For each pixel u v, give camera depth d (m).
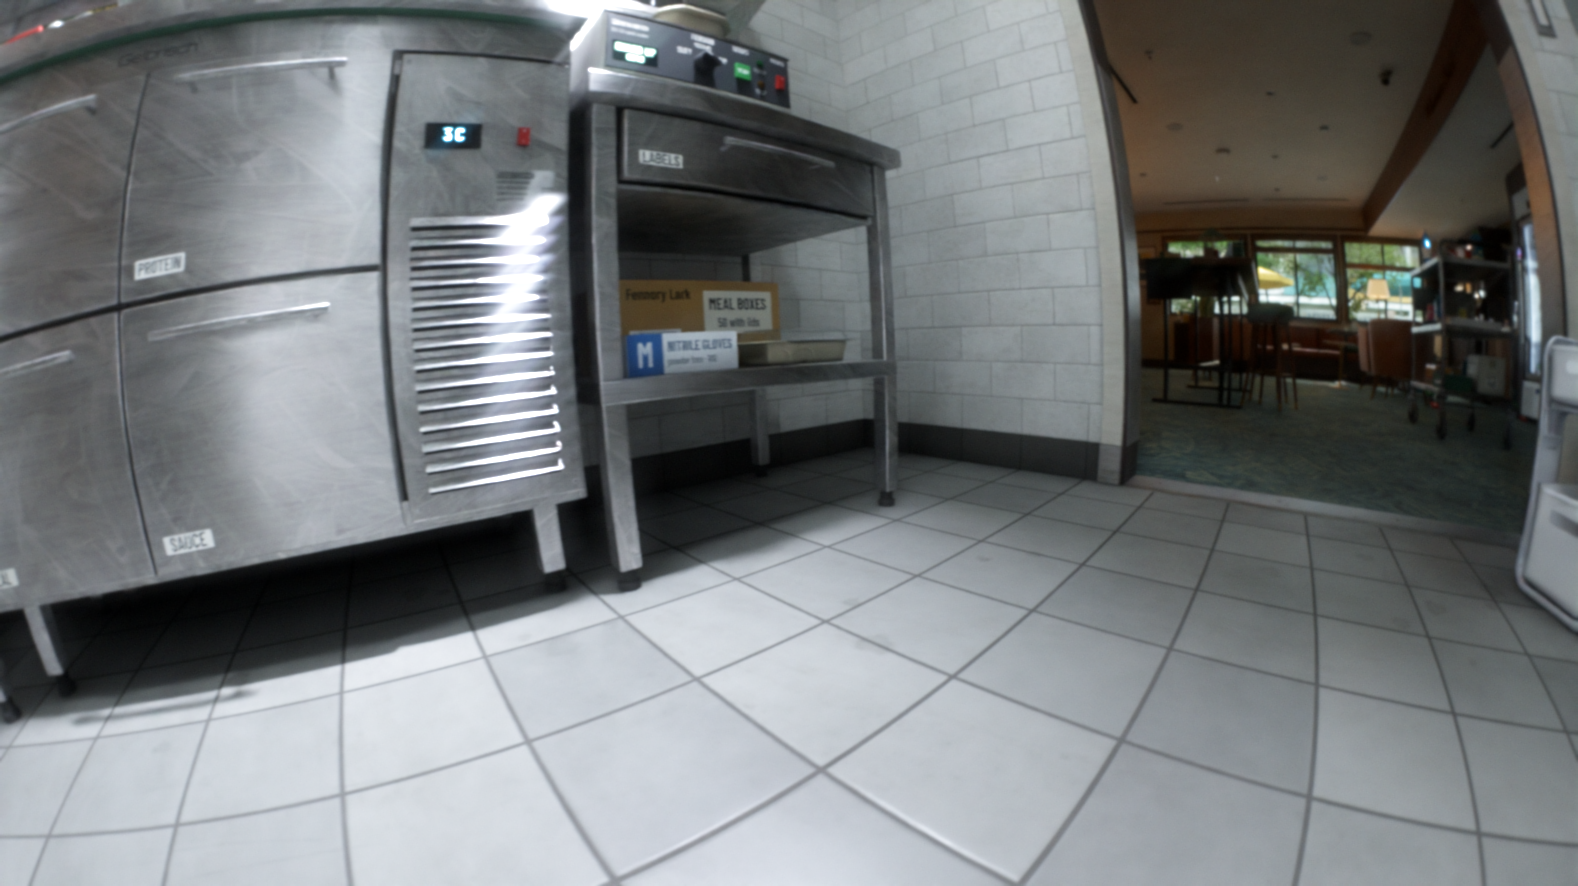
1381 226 3.933
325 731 0.414
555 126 0.659
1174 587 0.662
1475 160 1.435
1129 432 1.201
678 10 0.728
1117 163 1.076
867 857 0.323
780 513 1.196
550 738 0.466
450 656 0.604
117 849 0.144
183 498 0.397
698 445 1.492
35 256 0.201
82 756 0.205
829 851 0.333
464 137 0.577
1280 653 0.439
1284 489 1.017
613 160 0.714
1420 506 0.708
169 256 0.350
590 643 0.658
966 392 1.563
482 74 0.576
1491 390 1.038
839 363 1.046
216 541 0.429
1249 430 1.843
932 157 1.490
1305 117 2.919
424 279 0.584
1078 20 1.006
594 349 0.756
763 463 1.537
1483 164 1.391
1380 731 0.257
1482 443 1.125
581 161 0.820
